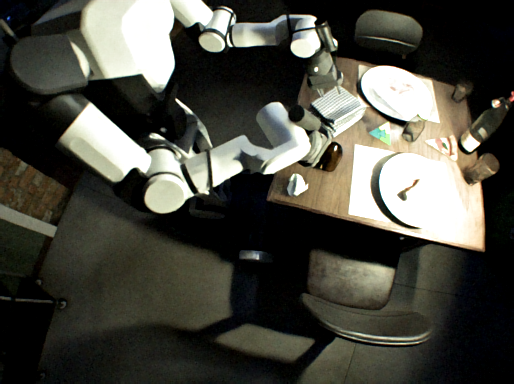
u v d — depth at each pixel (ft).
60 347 4.184
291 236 4.794
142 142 2.127
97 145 1.033
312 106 2.814
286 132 1.482
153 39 1.325
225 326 4.193
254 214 4.442
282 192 2.591
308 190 2.561
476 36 6.983
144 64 1.289
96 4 0.889
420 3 8.261
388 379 3.307
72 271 5.024
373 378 3.374
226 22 1.967
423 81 3.031
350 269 2.989
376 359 3.525
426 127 2.693
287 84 6.598
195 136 2.520
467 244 2.025
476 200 2.197
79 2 0.901
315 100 2.828
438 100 2.854
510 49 6.534
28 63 0.691
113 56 1.085
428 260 4.132
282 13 8.469
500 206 3.450
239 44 2.078
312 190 2.554
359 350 3.660
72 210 5.800
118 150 1.119
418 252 4.241
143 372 3.889
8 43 0.979
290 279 4.435
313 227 3.295
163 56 1.556
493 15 6.919
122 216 5.500
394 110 2.832
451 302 3.677
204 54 7.797
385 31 3.777
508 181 4.438
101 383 3.790
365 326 1.802
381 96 2.955
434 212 2.198
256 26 1.934
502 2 6.115
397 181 2.428
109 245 5.212
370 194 2.441
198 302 4.451
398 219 2.280
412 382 3.178
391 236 3.058
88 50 0.987
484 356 3.012
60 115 0.878
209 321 4.265
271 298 4.327
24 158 7.211
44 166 6.772
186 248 4.966
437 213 2.178
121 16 0.981
